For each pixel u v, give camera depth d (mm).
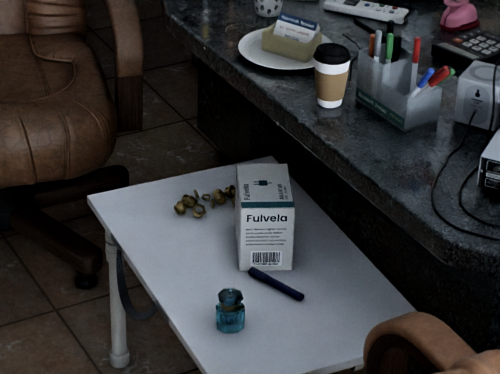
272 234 2517
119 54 2987
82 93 3049
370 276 2553
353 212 2737
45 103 2992
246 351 2352
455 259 2091
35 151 2927
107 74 4134
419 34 2714
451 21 2724
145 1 4603
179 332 2394
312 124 2386
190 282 2522
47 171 2960
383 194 2210
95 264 3145
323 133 2359
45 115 2945
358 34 2707
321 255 2608
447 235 2095
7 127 2910
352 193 2723
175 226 2681
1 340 3017
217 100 3563
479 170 2186
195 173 2856
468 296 2439
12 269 3250
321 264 2582
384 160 2286
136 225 2681
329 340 2384
